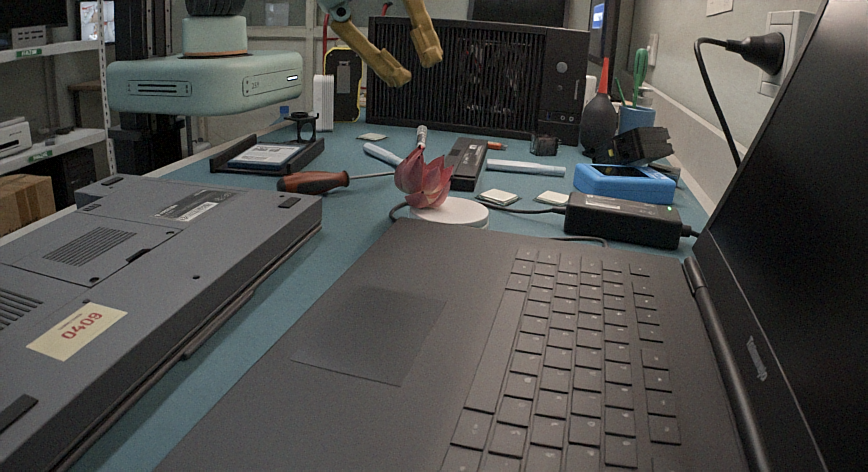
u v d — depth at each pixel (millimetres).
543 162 737
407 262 356
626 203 491
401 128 898
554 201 564
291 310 334
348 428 206
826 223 216
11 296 256
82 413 196
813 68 285
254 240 357
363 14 3267
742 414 212
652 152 618
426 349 263
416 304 304
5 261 294
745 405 215
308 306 340
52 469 178
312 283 370
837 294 187
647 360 259
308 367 242
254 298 344
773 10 504
